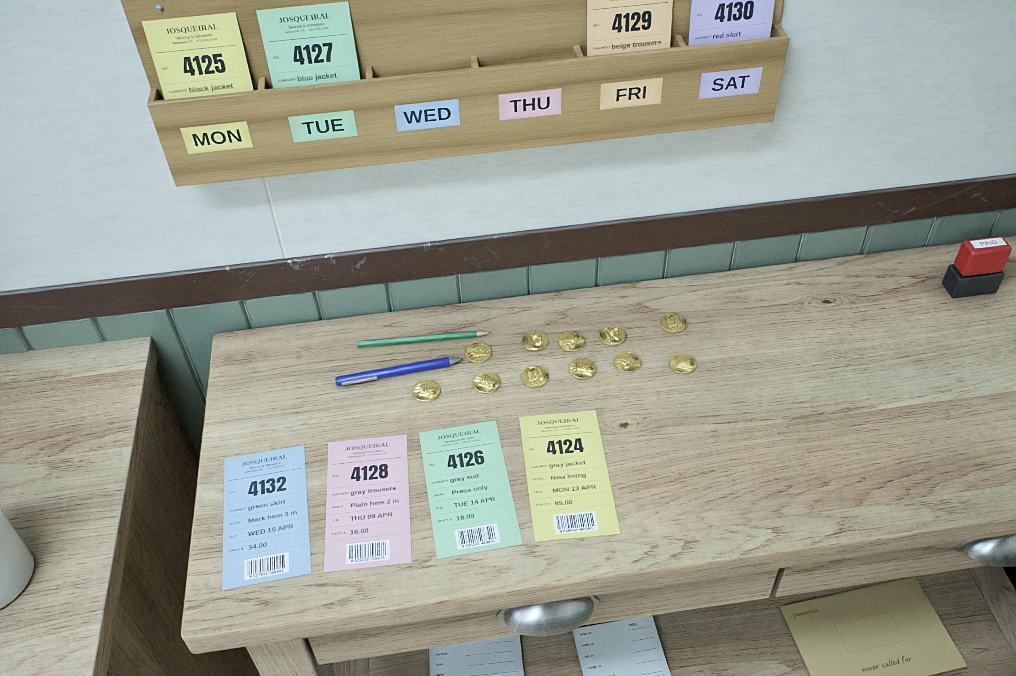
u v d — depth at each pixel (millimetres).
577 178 1003
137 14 804
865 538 858
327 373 1023
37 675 793
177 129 856
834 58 942
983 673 1378
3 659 804
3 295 997
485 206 1013
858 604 1456
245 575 852
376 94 859
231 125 860
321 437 961
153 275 1009
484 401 988
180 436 1174
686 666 1400
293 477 927
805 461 921
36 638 816
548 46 880
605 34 872
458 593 833
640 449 937
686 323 1055
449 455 939
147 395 1031
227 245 1001
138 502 988
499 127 903
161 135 858
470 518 887
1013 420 947
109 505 911
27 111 860
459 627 936
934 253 1127
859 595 1467
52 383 1026
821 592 1477
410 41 857
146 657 954
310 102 856
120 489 924
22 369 1042
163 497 1075
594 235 1054
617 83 886
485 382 1003
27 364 1048
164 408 1121
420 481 919
